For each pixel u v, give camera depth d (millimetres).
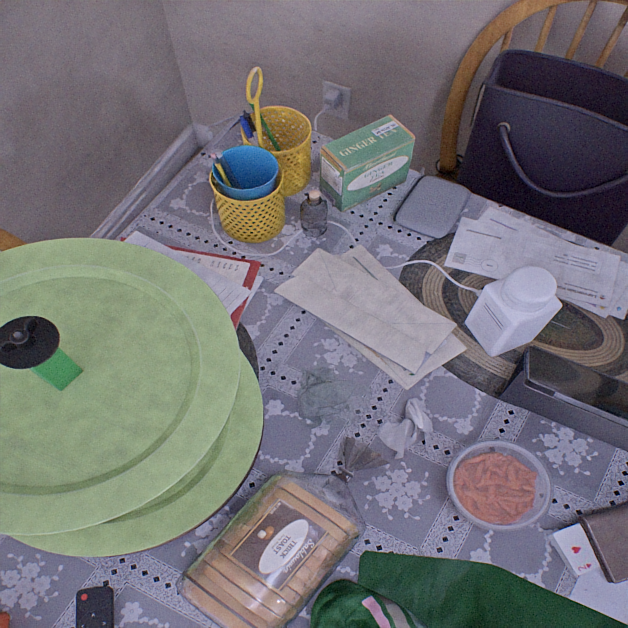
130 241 1031
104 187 1754
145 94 1721
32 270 723
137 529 787
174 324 705
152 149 1879
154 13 1595
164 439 641
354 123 1710
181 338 698
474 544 832
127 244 737
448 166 1465
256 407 857
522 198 1184
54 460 637
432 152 1686
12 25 1232
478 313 910
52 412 659
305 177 1060
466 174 1209
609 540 802
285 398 918
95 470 633
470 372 936
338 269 1004
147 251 733
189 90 1874
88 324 704
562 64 1107
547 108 1060
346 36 1461
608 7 1159
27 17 1255
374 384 930
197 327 693
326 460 879
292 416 906
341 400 918
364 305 975
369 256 1021
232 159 959
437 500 857
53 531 595
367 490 862
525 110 1074
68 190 1621
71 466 634
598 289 996
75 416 657
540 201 1174
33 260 727
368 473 872
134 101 1692
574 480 871
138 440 647
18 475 630
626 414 772
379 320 963
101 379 675
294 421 903
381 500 856
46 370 620
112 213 1842
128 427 653
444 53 1393
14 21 1232
